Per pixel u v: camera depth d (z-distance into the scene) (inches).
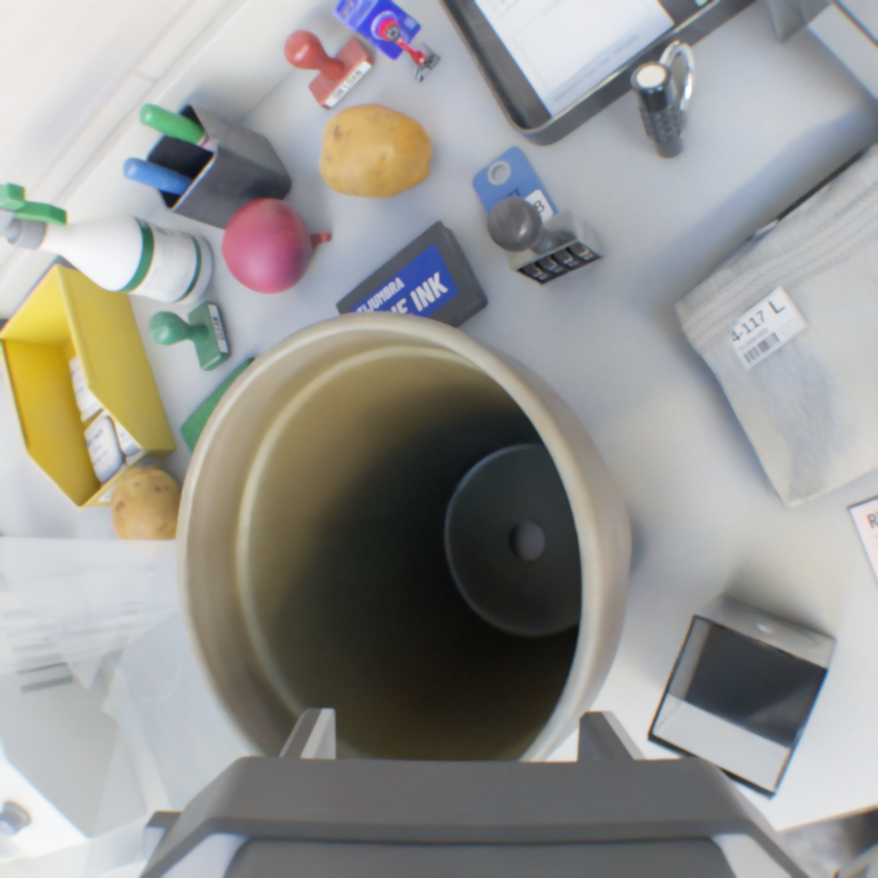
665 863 4.37
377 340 15.12
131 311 31.39
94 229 24.96
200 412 28.07
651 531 19.49
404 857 4.49
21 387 31.10
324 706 17.06
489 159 22.46
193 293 28.57
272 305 27.01
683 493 19.08
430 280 22.56
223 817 4.72
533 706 15.90
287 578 18.61
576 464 11.95
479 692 18.18
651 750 19.19
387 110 22.07
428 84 23.75
